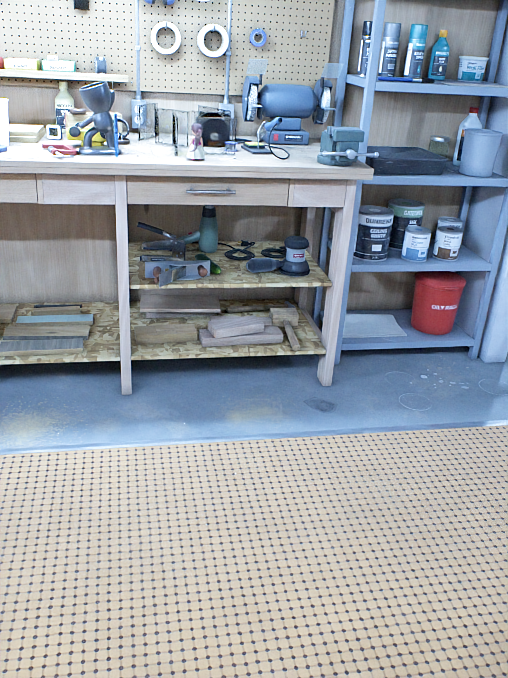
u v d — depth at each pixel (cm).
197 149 219.3
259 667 150.5
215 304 286.7
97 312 284.6
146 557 179.1
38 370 269.7
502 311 290.1
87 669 147.5
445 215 309.7
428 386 277.0
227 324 262.9
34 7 239.7
